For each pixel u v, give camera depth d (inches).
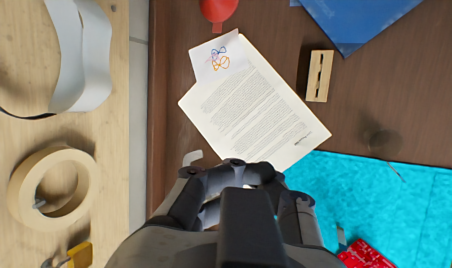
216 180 5.88
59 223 13.54
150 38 21.72
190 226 4.32
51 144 14.35
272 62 20.13
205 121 23.30
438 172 16.69
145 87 22.52
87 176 14.82
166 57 23.47
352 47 17.15
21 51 12.37
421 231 17.56
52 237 15.19
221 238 2.16
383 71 17.21
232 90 21.80
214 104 22.69
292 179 20.68
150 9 21.30
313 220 4.97
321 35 18.42
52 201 14.87
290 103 20.00
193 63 22.94
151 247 3.07
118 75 18.31
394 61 16.89
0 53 11.62
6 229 12.83
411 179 17.33
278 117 20.55
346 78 18.17
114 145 18.86
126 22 18.34
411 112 16.92
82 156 14.21
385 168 17.85
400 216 17.92
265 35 20.04
